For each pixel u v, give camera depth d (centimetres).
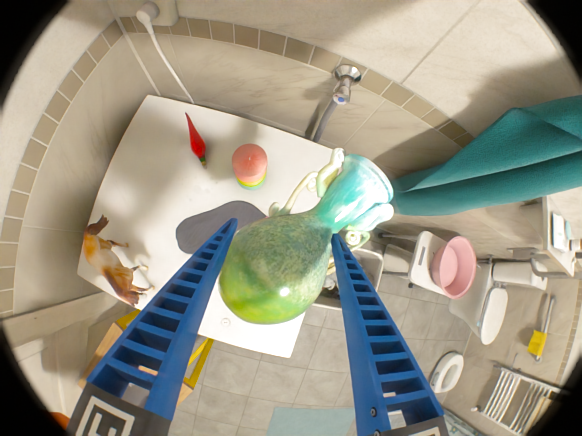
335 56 31.1
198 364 68.5
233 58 36.8
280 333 43.6
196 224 42.7
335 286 125.7
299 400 118.7
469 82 24.3
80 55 20.9
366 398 5.4
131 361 5.1
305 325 127.0
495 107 25.6
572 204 31.0
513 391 77.7
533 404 55.5
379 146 54.5
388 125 44.8
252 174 36.7
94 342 58.4
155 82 48.3
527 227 57.5
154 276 39.8
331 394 123.3
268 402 114.6
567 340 58.7
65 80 20.6
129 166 41.2
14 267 18.1
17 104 12.5
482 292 115.8
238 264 12.2
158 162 42.8
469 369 134.2
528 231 59.9
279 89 44.2
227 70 40.8
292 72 37.9
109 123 39.1
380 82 33.6
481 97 25.6
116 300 60.4
